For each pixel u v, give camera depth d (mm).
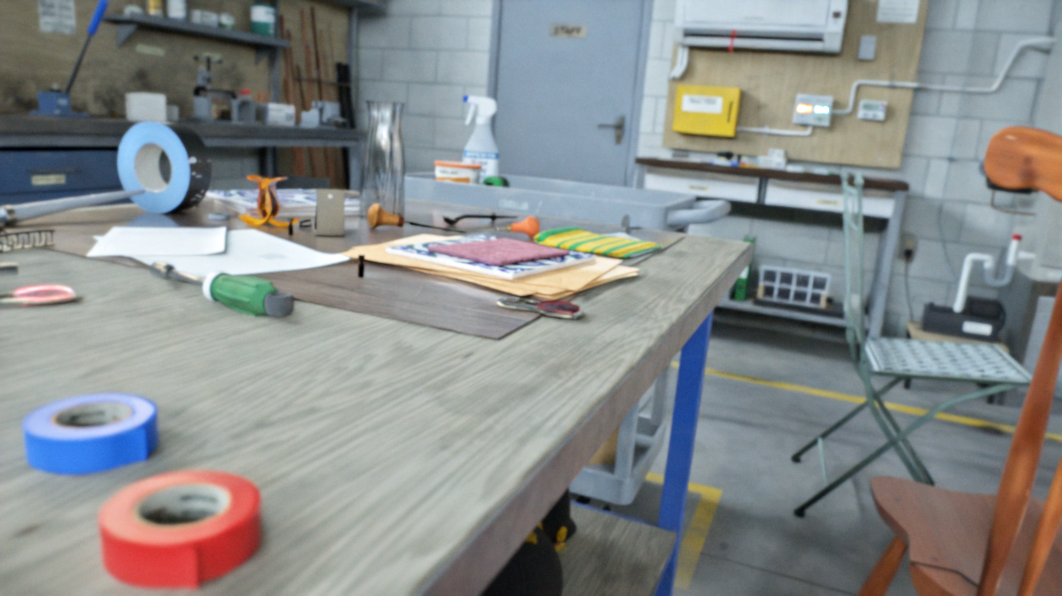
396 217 1157
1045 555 782
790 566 1729
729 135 3695
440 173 1790
